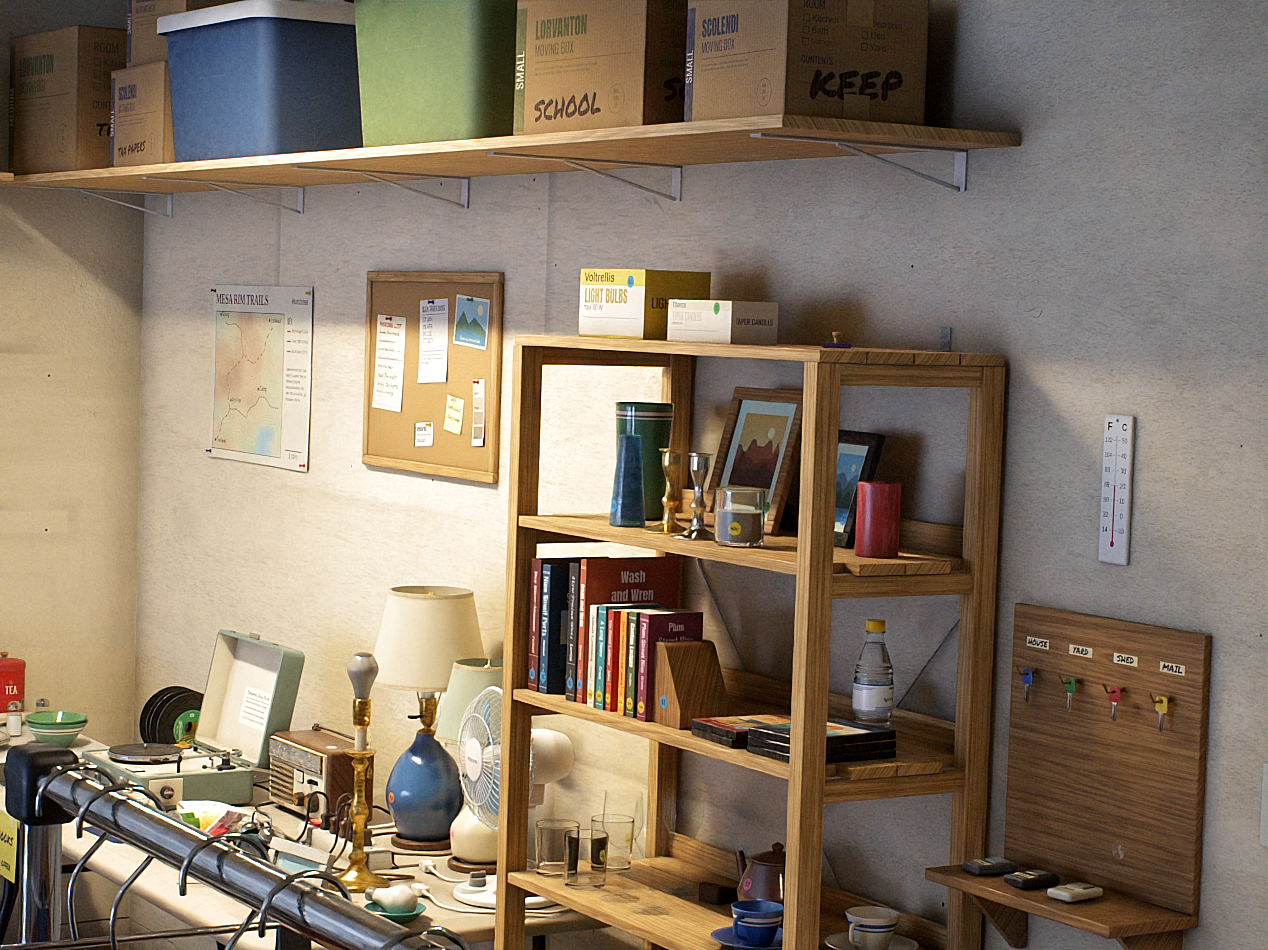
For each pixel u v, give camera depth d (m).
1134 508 3.791
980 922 4.073
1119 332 3.815
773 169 4.560
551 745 4.849
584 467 5.115
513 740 4.625
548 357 4.611
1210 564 3.661
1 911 5.993
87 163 6.374
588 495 5.103
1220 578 3.645
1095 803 3.843
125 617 7.143
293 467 6.261
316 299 6.159
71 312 6.997
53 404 6.989
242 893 1.312
